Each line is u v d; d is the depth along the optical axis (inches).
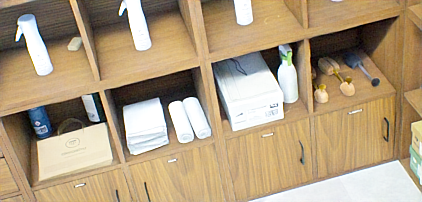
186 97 98.35
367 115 93.67
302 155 93.35
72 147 91.76
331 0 87.27
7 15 86.45
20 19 78.79
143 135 88.72
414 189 95.44
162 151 89.20
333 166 98.18
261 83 90.07
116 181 89.97
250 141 91.38
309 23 83.45
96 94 92.91
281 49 89.42
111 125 84.27
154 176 91.05
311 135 93.47
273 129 91.07
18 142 86.76
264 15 86.72
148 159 89.04
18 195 87.46
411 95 90.89
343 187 97.84
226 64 95.40
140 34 82.71
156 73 81.12
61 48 87.68
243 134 90.38
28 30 78.96
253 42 81.82
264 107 89.16
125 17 90.63
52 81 81.47
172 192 93.63
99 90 80.64
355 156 98.02
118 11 89.85
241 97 88.48
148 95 99.18
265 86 89.57
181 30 86.80
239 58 96.11
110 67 82.08
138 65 81.49
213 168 92.75
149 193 92.70
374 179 98.21
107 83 80.32
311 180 98.99
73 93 80.03
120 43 86.44
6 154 83.02
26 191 87.38
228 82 91.39
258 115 89.74
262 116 90.01
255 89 89.36
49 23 88.52
